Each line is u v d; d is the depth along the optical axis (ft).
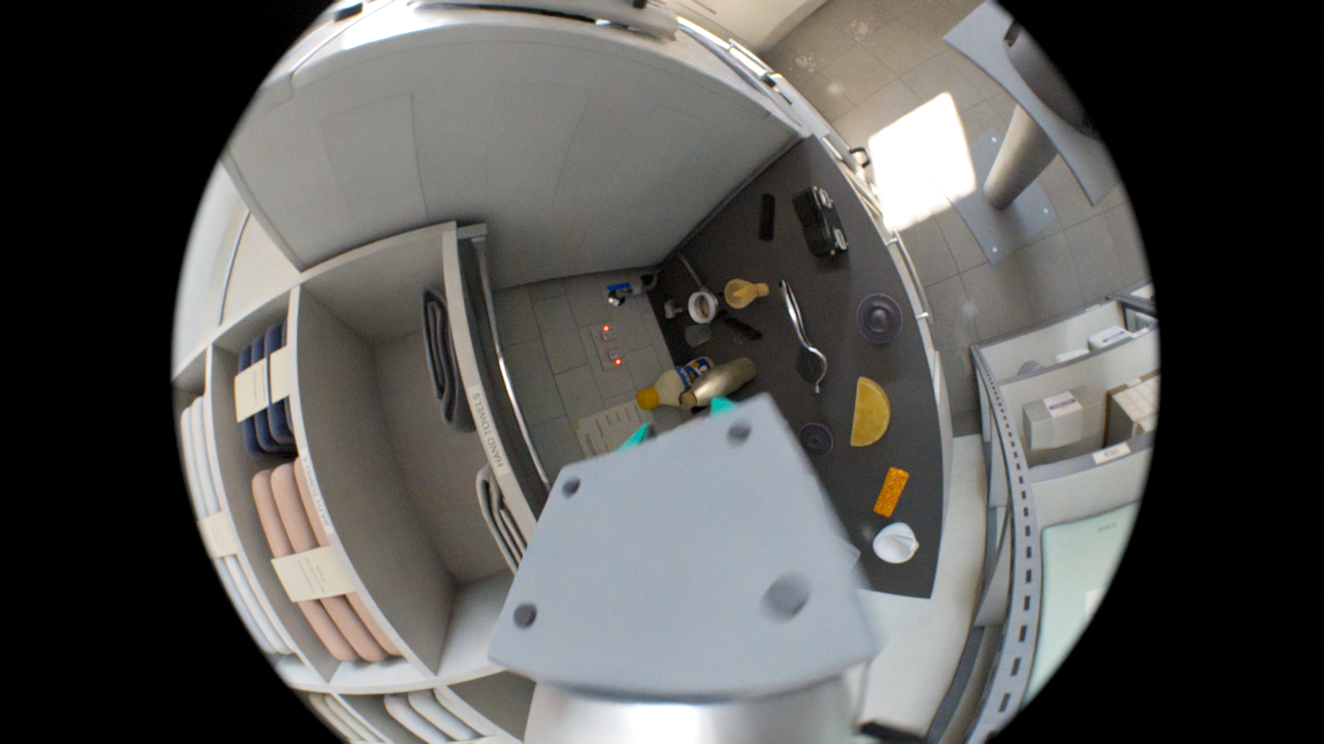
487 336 1.858
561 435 2.000
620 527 0.178
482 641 0.702
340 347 0.835
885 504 1.348
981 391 2.027
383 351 1.352
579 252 1.849
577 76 0.570
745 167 1.443
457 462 1.524
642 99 0.772
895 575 1.295
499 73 0.426
